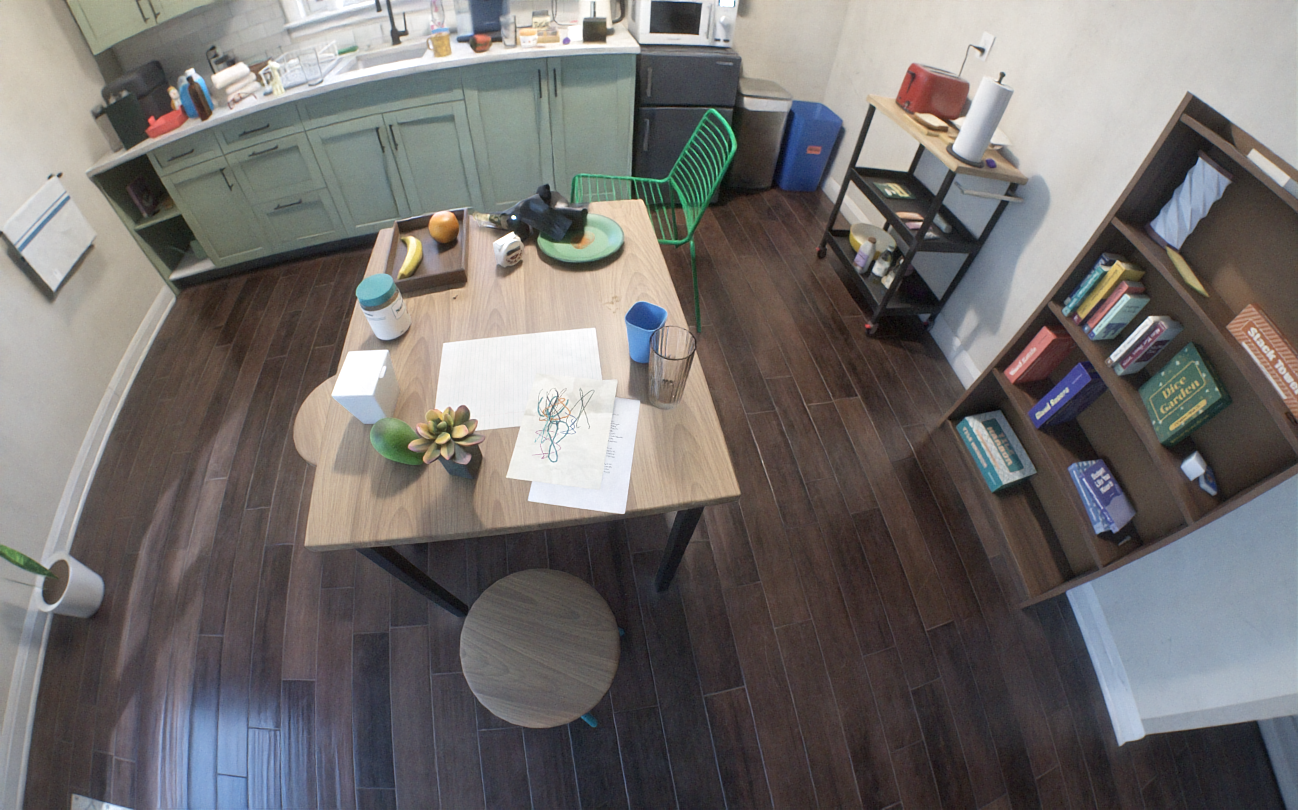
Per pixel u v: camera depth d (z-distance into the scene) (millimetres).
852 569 1409
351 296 2042
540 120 1879
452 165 1979
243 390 1717
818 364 1887
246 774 947
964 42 1382
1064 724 1070
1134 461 1063
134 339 1754
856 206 2449
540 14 1699
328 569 1337
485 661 831
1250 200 579
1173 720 826
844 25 2077
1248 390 676
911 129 1411
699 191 2401
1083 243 1164
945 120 1482
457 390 812
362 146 1784
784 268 2233
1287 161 467
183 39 1423
